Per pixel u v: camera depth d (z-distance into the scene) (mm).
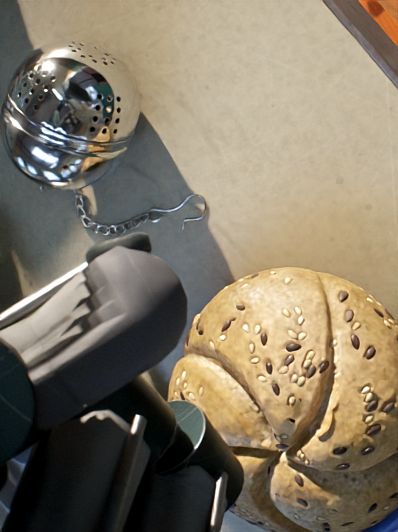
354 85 236
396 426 220
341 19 230
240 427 225
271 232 260
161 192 268
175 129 259
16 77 222
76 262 289
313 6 232
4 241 298
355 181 245
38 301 83
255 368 220
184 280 276
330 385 220
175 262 275
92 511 83
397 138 237
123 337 78
